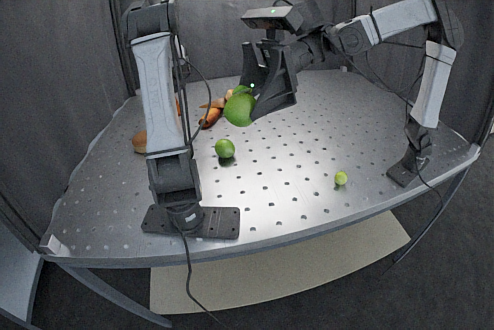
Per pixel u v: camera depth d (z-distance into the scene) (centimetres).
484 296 48.3
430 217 74.7
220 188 46.5
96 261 32.2
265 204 41.9
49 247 28.3
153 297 81.1
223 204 42.6
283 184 46.2
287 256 98.7
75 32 53.1
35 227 28.3
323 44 32.7
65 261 31.4
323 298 94.9
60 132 49.6
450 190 62.1
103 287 46.2
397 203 43.7
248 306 96.4
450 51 23.7
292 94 31.9
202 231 36.2
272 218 38.9
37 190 35.9
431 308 66.9
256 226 37.7
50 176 42.1
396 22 25.7
